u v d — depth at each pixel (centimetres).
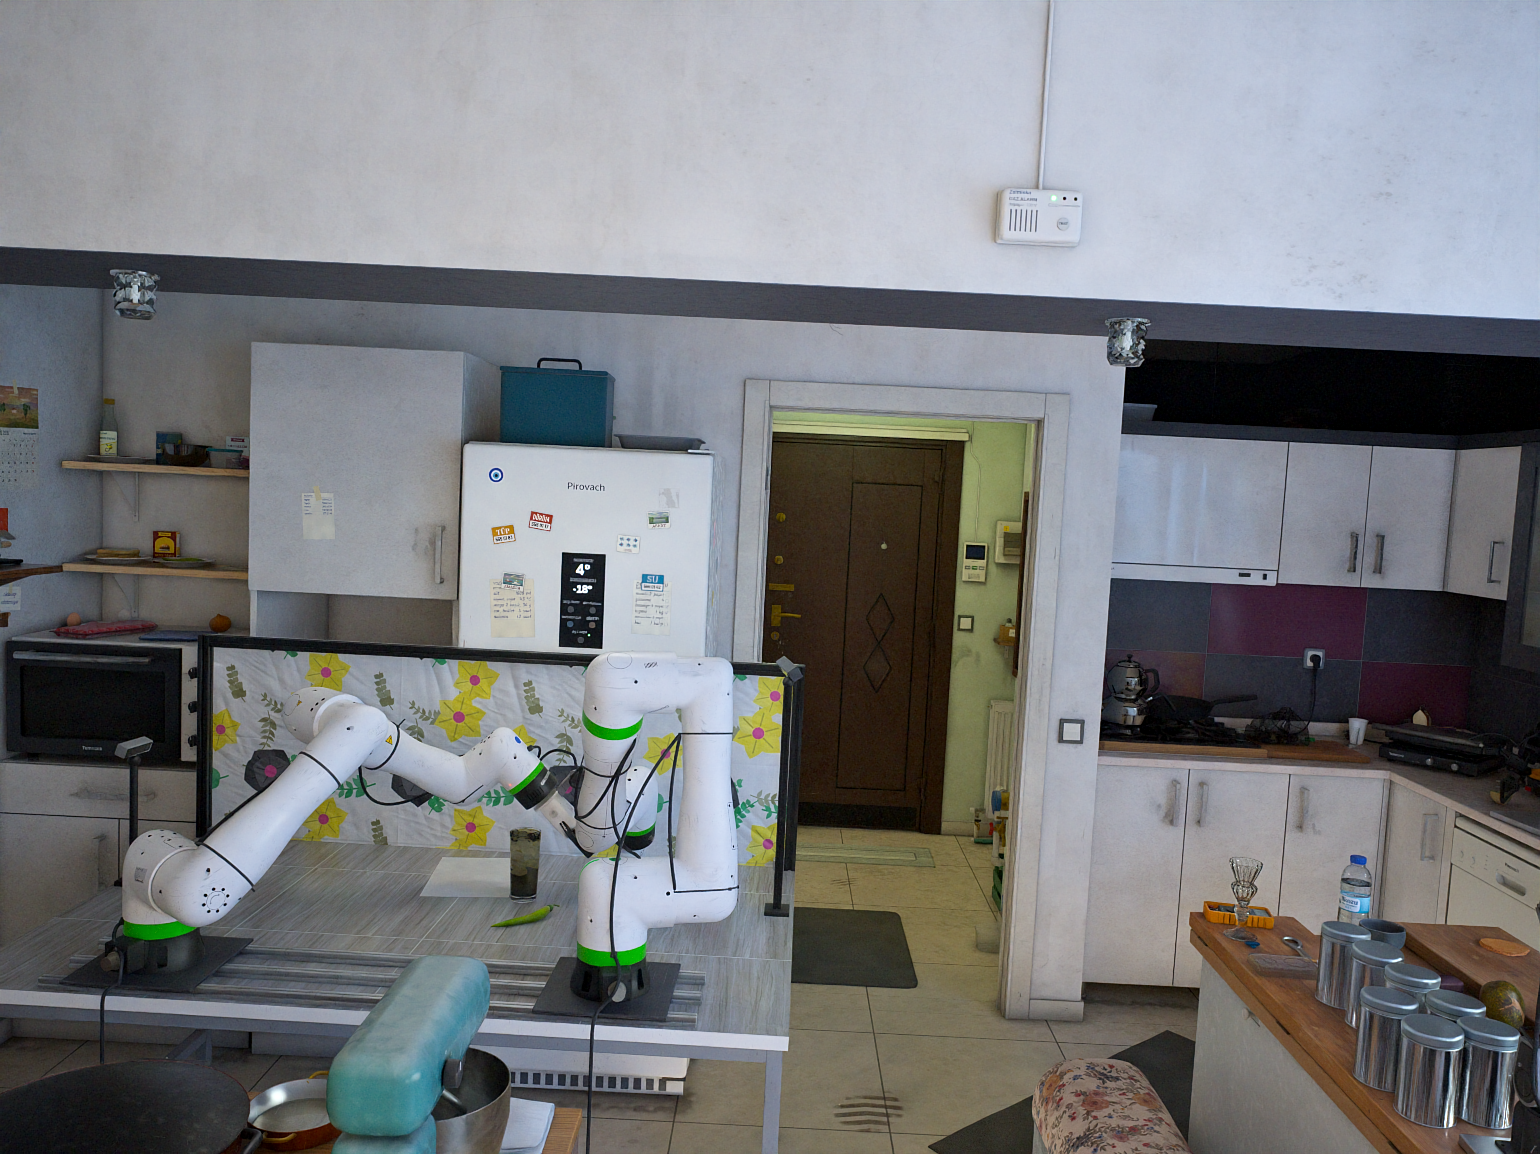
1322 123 183.4
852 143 184.3
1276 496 423.6
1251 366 451.5
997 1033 387.9
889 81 183.5
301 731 243.3
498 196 185.4
